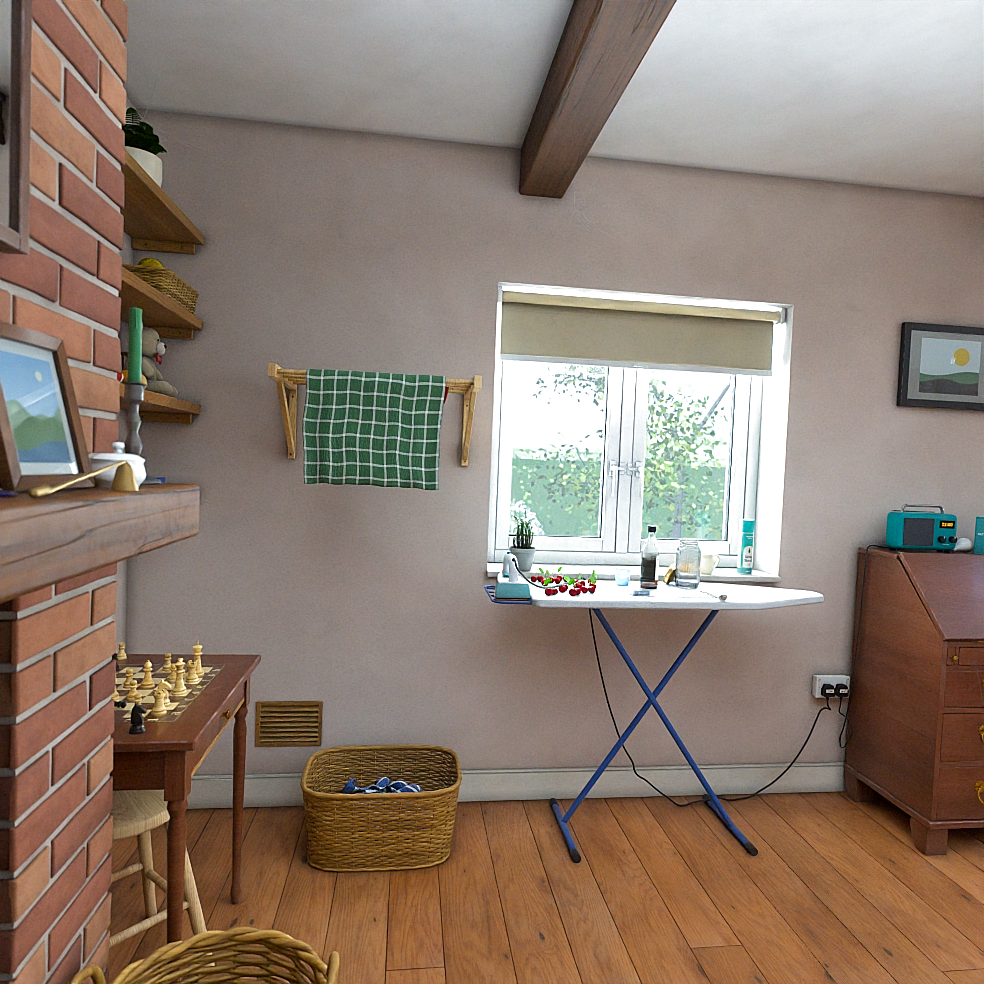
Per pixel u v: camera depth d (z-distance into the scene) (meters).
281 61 2.021
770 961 1.801
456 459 2.535
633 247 2.589
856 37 1.803
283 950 1.316
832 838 2.429
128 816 1.566
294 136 2.406
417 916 1.922
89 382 1.132
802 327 2.696
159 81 2.158
